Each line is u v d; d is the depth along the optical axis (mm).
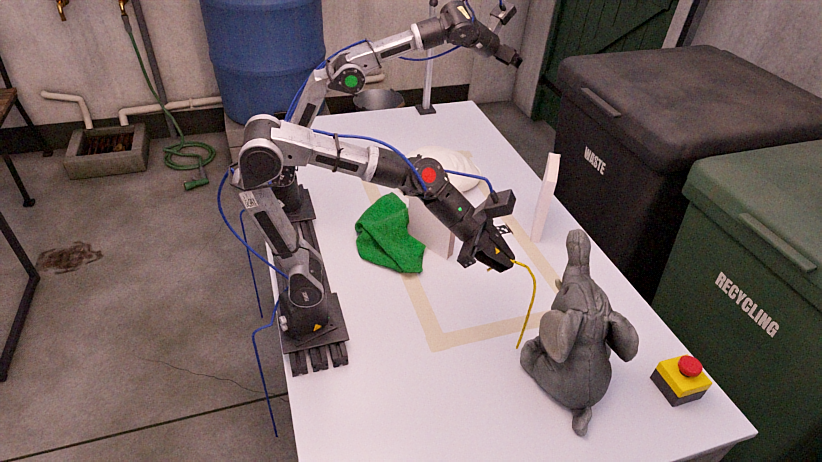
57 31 2592
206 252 2368
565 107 1764
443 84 3462
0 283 2167
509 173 1537
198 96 3014
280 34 2335
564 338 840
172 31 2752
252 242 2435
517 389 975
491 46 1141
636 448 897
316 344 988
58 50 2646
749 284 1193
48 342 1955
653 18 2378
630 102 1459
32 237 2390
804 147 1301
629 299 1167
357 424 906
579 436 909
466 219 836
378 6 2999
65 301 2110
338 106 3325
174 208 2600
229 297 2168
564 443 897
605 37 2677
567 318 855
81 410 1753
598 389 899
